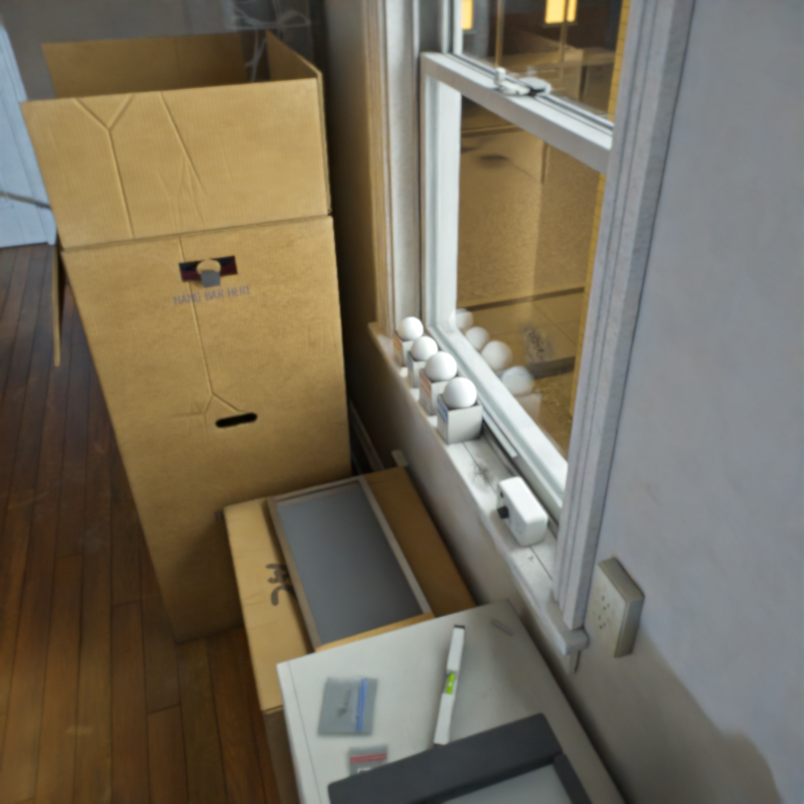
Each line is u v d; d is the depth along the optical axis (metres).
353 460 2.721
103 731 1.873
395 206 1.726
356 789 0.926
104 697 1.950
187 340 1.601
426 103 1.566
